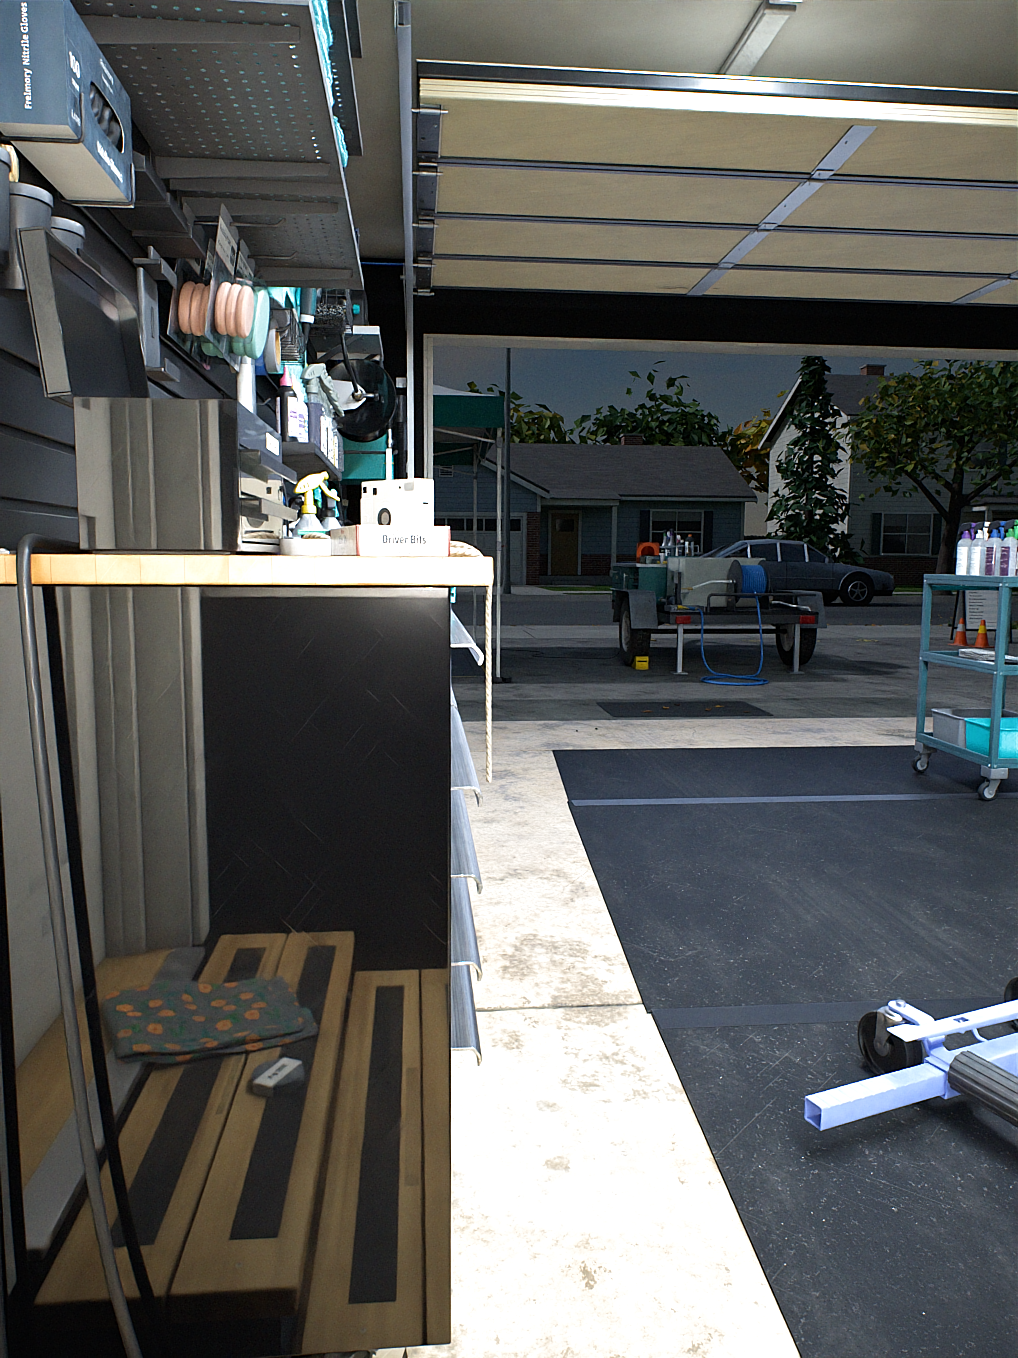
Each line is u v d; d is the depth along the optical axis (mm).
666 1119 1688
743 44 3002
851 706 6472
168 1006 940
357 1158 976
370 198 4372
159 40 1205
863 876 2980
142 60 1305
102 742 906
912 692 7178
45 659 892
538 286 4880
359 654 919
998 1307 1262
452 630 1132
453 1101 1740
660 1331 1225
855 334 5534
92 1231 959
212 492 906
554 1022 2038
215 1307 980
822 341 5521
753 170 3410
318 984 952
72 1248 959
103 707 902
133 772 912
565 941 2470
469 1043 1013
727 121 3078
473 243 4219
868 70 3202
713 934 2511
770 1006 2108
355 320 3933
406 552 985
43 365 881
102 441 893
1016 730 3911
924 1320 1240
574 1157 1579
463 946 1034
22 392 1069
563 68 2845
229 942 939
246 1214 972
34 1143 944
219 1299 980
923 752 4406
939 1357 1182
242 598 903
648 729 5550
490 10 2865
